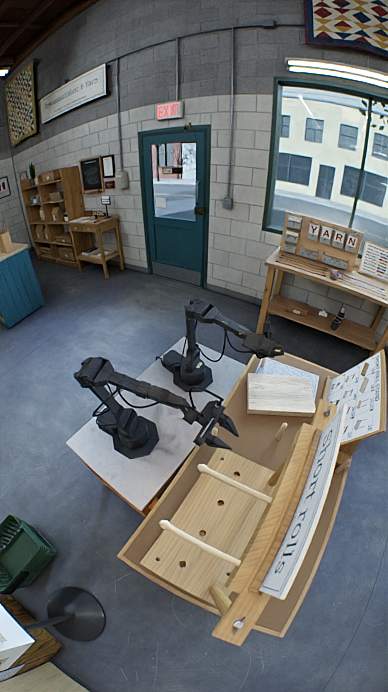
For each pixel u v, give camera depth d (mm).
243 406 1054
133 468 946
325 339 2593
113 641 708
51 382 2121
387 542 1052
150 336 2603
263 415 1018
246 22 874
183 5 822
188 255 3139
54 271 3971
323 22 576
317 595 900
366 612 722
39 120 2578
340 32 594
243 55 1194
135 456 977
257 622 440
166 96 1803
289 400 1026
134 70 1636
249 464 760
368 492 1358
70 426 1798
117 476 915
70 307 3050
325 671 466
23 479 1425
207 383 1273
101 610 849
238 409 1043
